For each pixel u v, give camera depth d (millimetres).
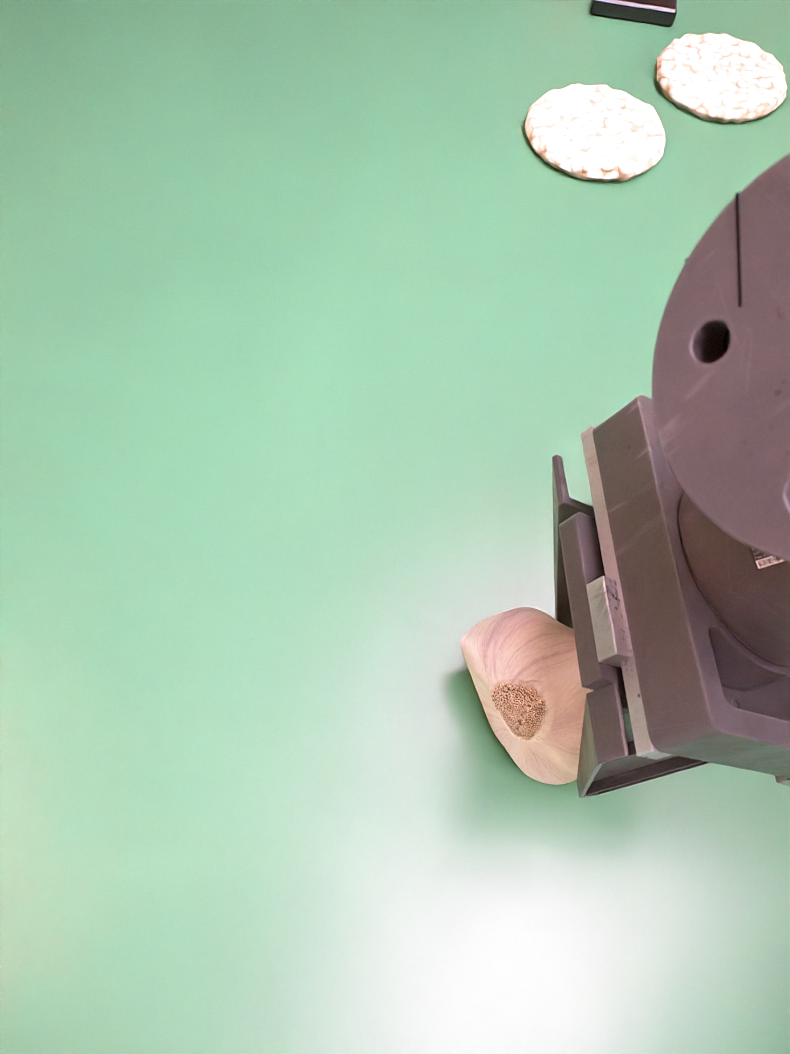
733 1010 283
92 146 485
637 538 212
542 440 396
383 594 353
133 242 448
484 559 363
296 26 553
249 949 285
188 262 443
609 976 286
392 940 289
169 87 515
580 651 213
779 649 197
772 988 286
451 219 468
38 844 299
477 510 375
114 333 417
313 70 530
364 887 296
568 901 297
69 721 321
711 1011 282
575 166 482
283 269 443
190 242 450
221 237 453
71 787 309
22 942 283
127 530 363
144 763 314
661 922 295
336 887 296
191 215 460
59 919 287
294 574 356
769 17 583
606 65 546
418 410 401
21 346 410
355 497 376
